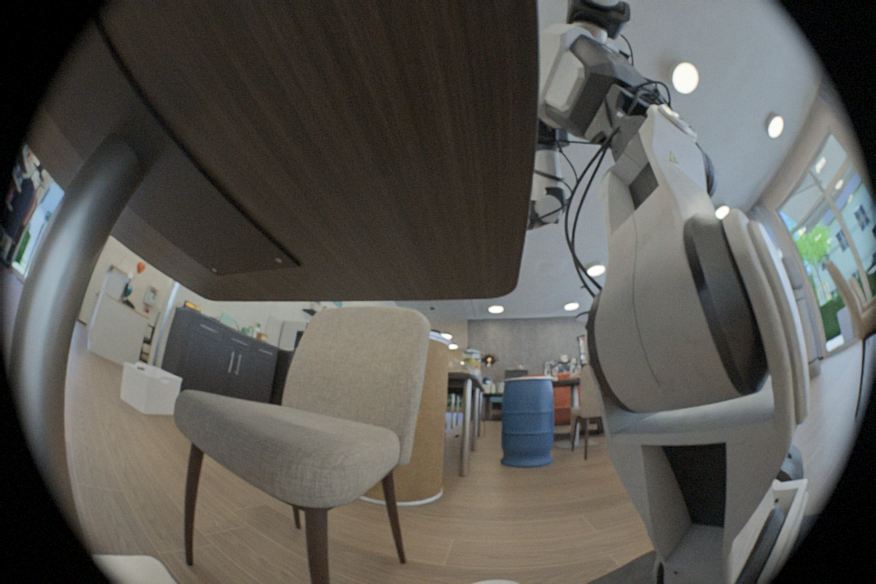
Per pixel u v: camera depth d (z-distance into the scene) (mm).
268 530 413
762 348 57
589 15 268
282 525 475
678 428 114
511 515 777
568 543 472
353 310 849
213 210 219
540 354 7263
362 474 274
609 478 997
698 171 177
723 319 75
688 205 138
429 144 172
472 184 206
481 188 210
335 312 842
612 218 246
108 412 372
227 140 146
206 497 407
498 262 318
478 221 250
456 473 1486
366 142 170
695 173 177
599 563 312
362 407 618
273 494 195
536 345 7415
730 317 73
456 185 209
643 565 151
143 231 245
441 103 140
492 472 1499
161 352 1314
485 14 82
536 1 69
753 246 66
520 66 110
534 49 98
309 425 376
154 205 189
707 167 259
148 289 3251
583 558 363
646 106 278
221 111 119
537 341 7463
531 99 130
